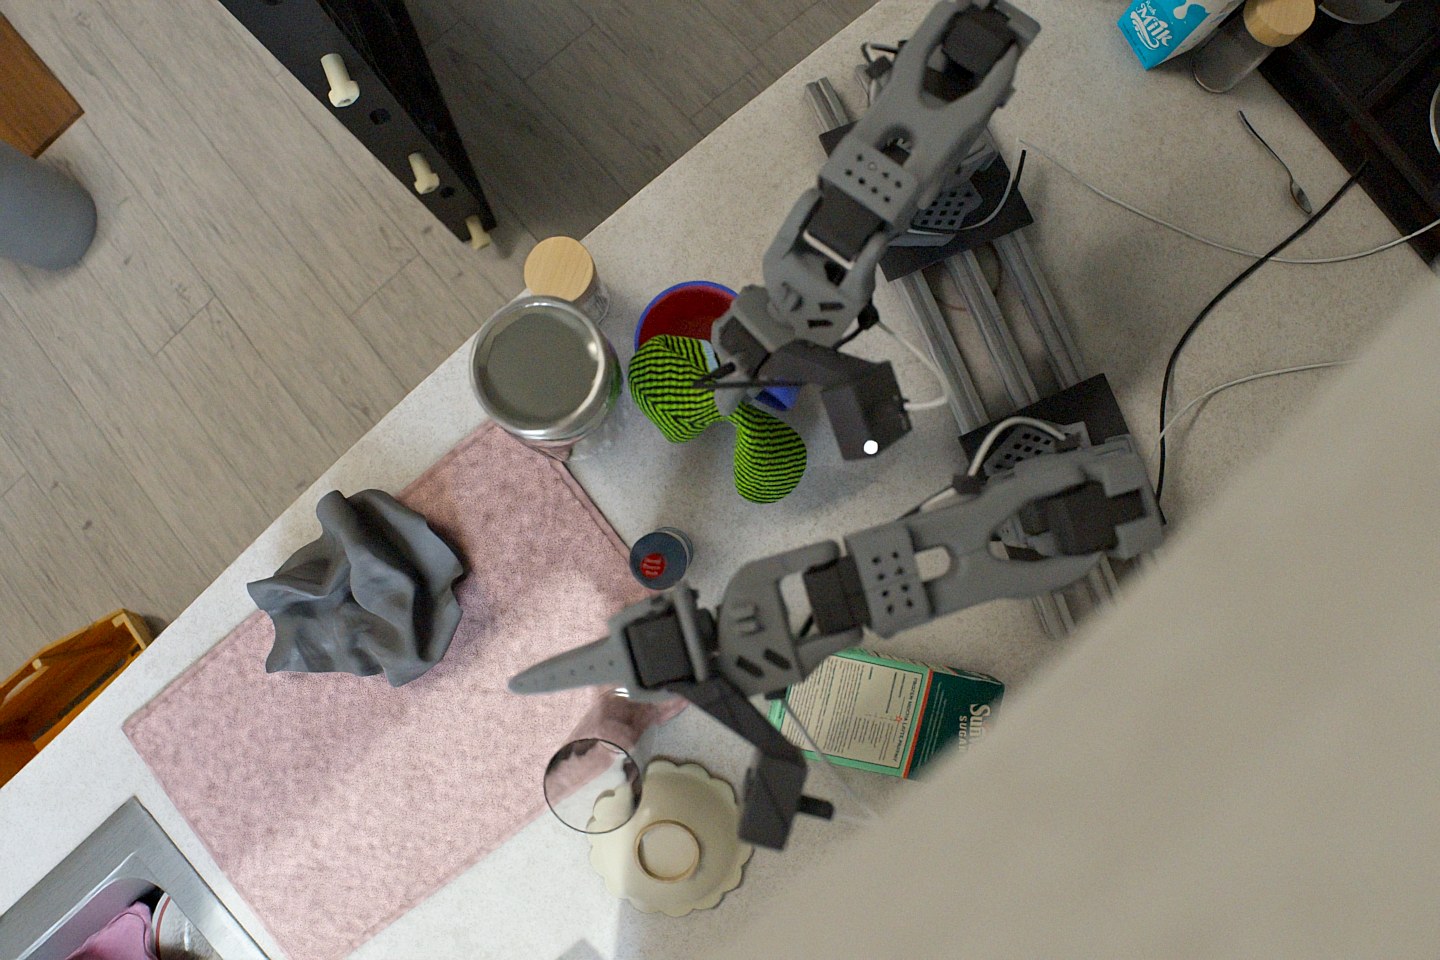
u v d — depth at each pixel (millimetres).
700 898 662
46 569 1578
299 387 1591
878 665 635
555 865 671
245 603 679
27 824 672
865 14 698
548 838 672
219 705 672
